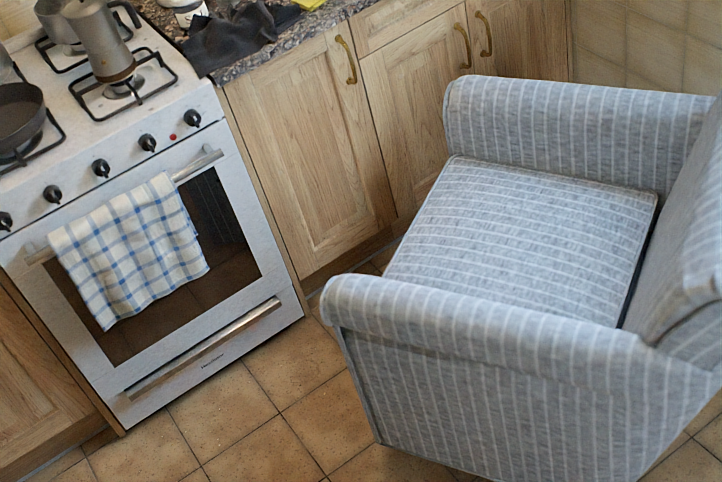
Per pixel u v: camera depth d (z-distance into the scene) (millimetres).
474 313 1587
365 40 2132
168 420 2391
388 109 2297
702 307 1316
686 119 1874
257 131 2093
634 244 1919
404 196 2512
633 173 2019
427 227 2043
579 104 1975
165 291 2047
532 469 1900
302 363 2436
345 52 2117
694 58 2178
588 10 2433
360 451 2197
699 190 1494
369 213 2478
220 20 1996
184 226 1976
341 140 2267
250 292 2310
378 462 2163
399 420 2011
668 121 1892
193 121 1906
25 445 2203
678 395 1484
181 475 2256
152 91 1896
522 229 1958
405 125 2372
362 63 2165
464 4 2259
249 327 2393
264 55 1943
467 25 2304
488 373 1703
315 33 1990
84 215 1900
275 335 2532
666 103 1893
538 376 1600
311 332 2510
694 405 1539
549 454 1818
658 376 1449
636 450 1688
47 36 2192
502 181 2097
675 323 1378
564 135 2027
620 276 1861
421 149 2450
